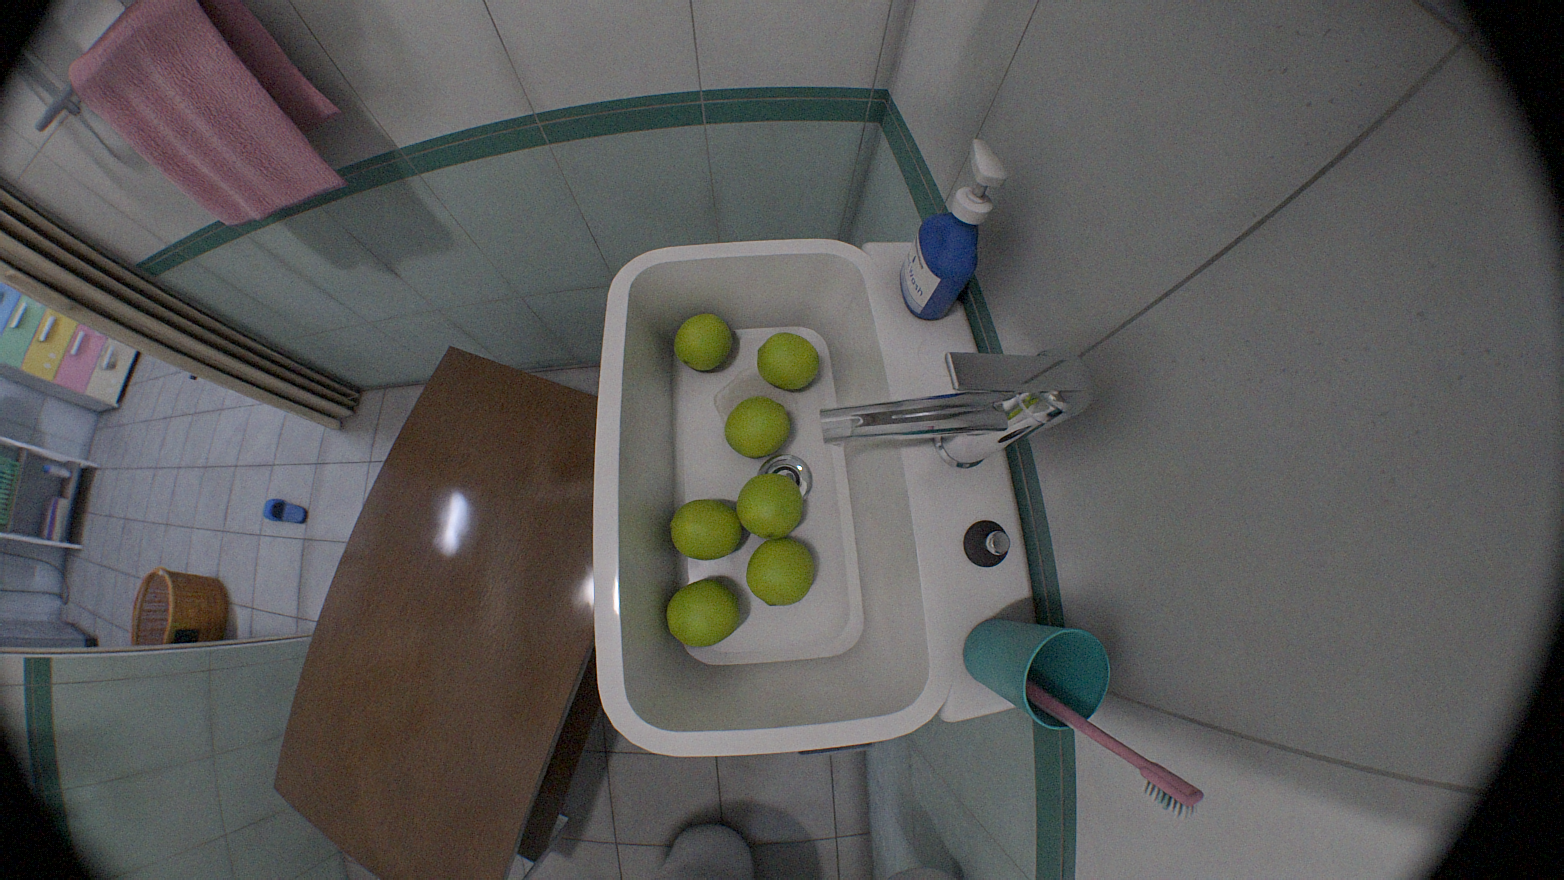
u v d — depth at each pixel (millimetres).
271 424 1224
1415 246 57
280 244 588
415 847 458
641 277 422
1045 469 300
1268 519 124
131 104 185
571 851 784
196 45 182
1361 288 80
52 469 825
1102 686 198
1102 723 211
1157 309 184
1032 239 286
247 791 518
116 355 1214
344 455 1184
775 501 394
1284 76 83
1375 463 79
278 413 1241
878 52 451
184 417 1234
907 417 253
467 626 627
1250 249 124
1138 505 206
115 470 1115
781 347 450
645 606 345
